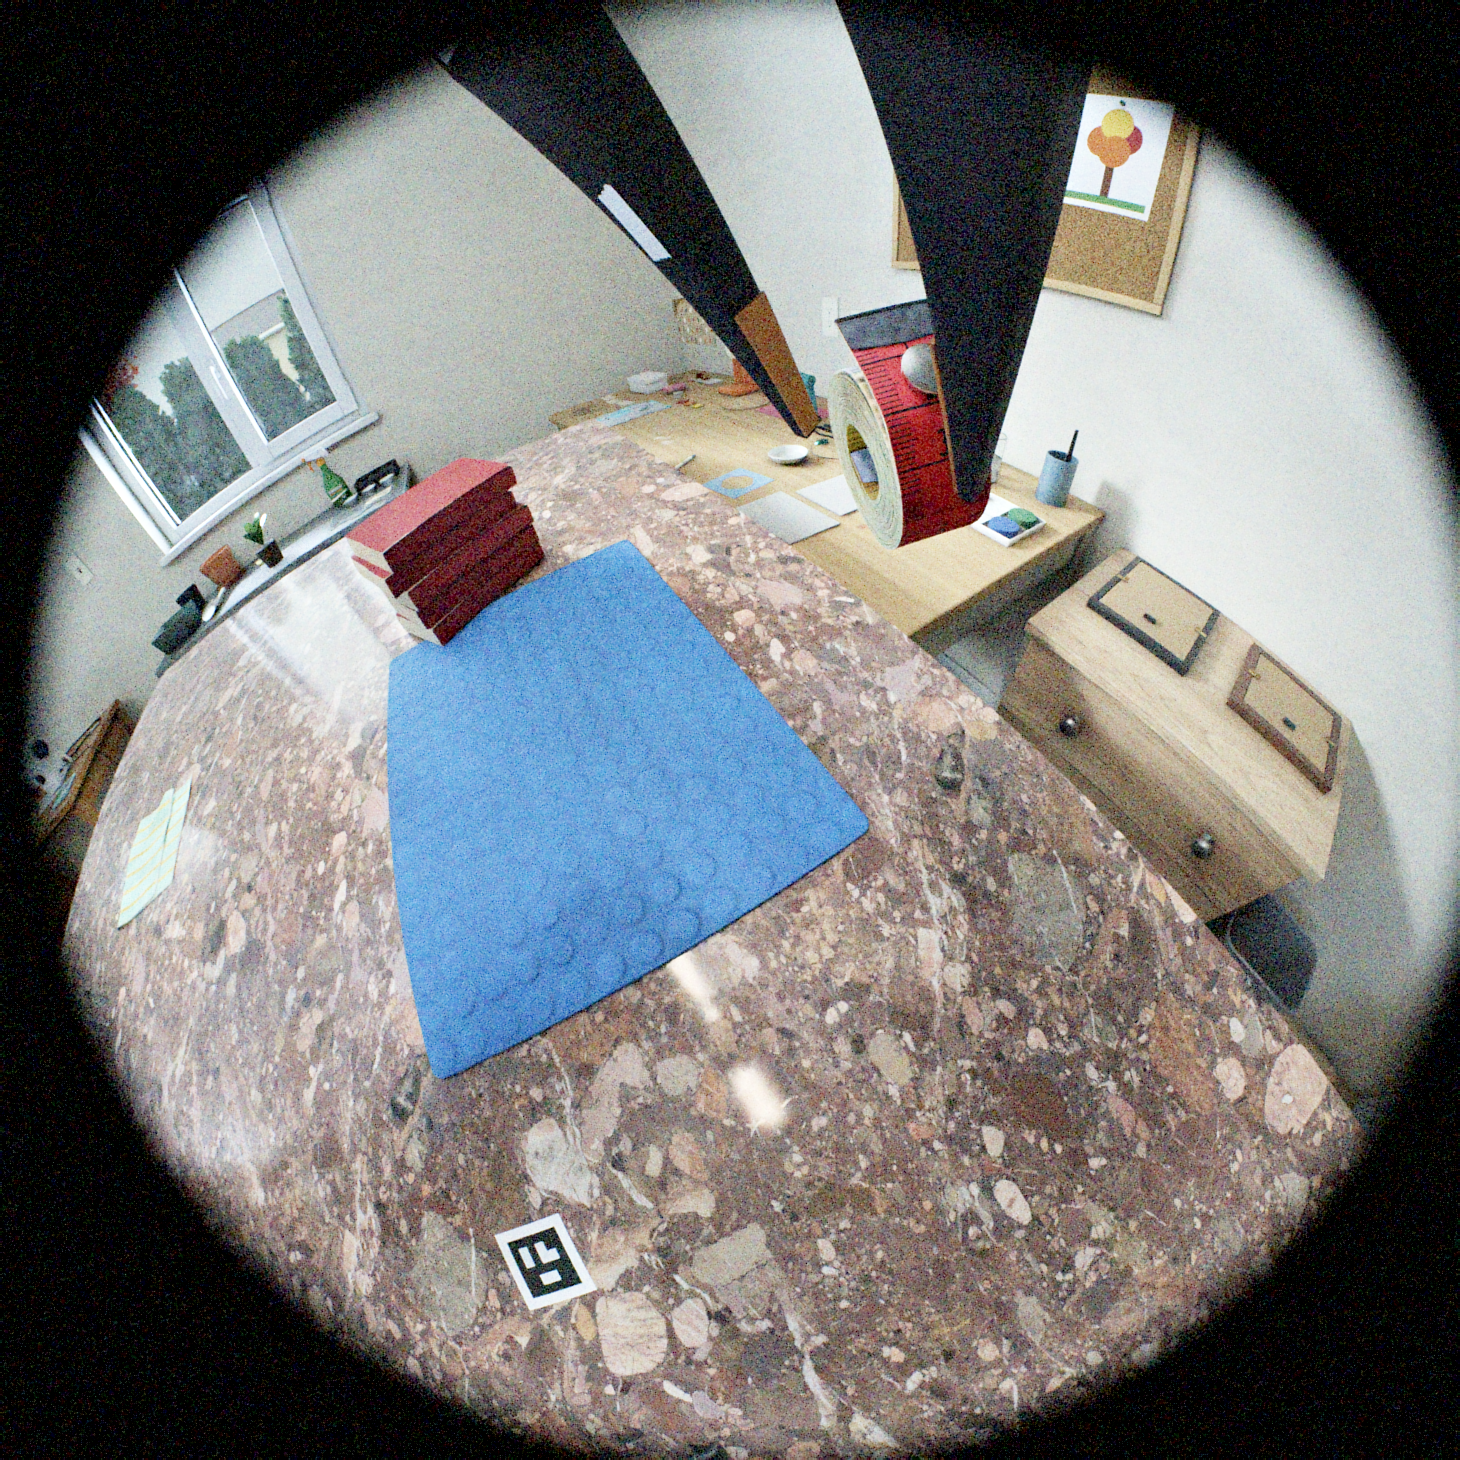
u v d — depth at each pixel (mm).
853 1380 102
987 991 221
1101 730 614
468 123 629
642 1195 170
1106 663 572
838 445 129
